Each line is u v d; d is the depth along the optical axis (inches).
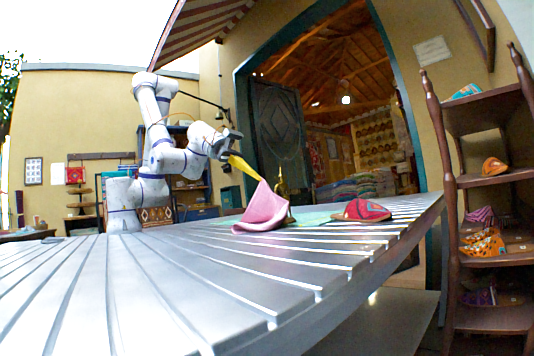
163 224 71.54
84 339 4.16
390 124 369.70
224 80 118.59
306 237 18.16
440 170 44.60
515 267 23.73
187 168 33.84
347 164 220.94
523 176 13.73
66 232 73.59
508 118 24.01
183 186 126.34
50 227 78.88
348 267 9.50
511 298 17.25
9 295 5.31
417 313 31.50
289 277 9.52
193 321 6.08
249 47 99.23
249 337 5.55
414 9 42.41
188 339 5.02
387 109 372.59
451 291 18.63
